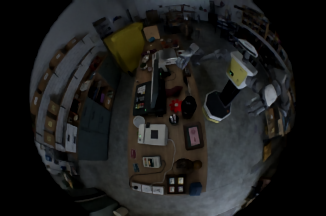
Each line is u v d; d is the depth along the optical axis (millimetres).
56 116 558
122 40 1489
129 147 667
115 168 1315
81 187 738
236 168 868
